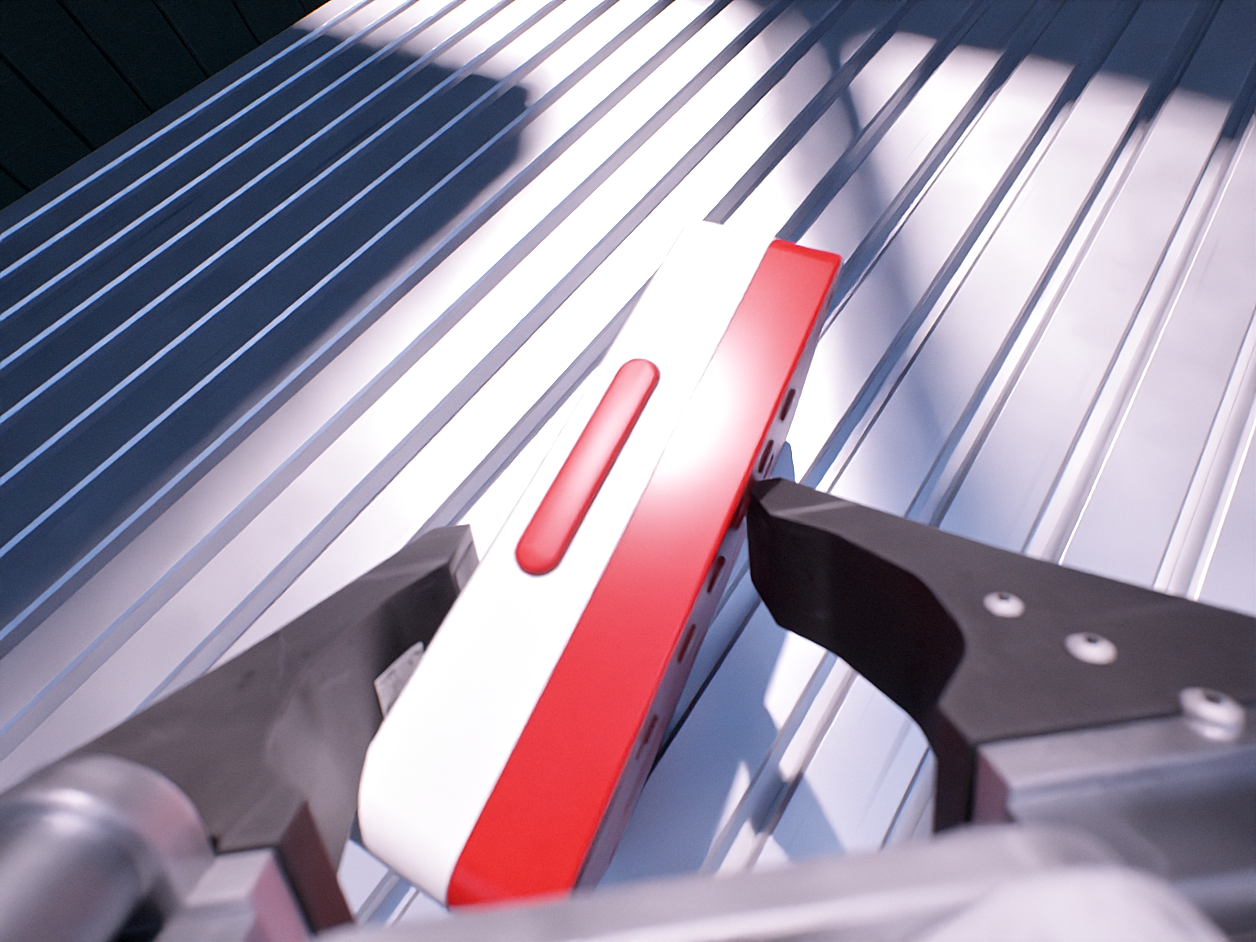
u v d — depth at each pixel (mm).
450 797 81
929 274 225
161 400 239
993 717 50
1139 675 52
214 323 264
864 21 312
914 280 224
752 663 165
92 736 176
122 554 206
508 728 85
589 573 95
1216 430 194
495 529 194
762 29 336
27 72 658
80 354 257
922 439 192
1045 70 276
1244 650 53
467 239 277
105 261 287
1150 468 179
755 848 146
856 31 309
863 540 87
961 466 194
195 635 188
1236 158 236
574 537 98
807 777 150
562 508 99
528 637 91
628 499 100
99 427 236
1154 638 57
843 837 143
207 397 246
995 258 225
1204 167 237
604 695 86
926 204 243
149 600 199
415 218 285
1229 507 170
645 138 297
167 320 262
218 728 65
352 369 235
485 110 313
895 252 232
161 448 227
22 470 232
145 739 65
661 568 94
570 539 97
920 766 149
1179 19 283
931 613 72
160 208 306
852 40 305
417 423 218
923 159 256
